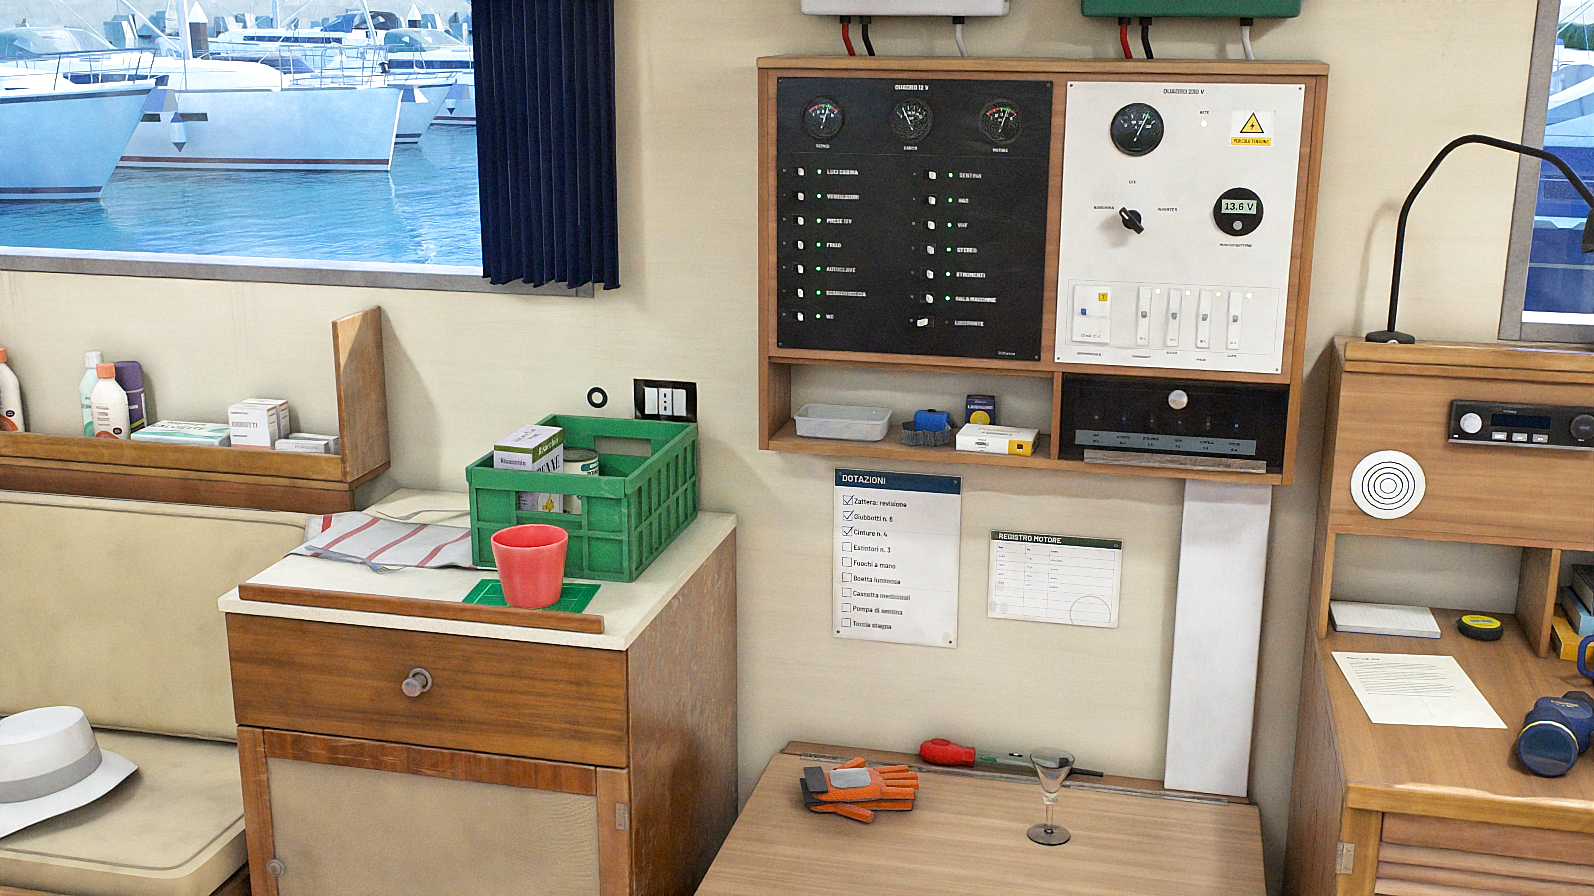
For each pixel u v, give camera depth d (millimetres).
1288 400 2295
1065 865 2375
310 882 2395
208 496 2751
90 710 2750
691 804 2540
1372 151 2323
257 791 2369
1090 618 2595
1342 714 2086
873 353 2415
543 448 2417
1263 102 2194
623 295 2644
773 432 2519
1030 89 2261
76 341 2909
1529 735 1912
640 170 2583
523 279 2625
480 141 2597
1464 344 2335
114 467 2780
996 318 2355
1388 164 2322
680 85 2533
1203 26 2333
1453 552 2440
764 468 2664
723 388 2645
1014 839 2449
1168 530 2533
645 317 2645
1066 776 2638
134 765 2609
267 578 2376
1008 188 2303
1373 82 2299
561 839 2274
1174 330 2294
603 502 2345
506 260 2634
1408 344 2203
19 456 2821
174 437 2778
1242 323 2275
